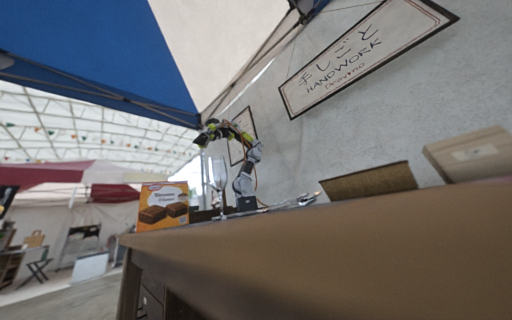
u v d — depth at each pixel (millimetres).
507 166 267
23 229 4031
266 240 66
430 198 73
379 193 348
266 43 1246
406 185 318
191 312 577
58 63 1218
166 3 1149
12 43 1066
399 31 559
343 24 817
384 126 599
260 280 65
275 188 965
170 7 1163
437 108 510
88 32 1143
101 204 5184
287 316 87
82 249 4440
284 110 1003
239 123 1220
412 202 67
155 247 184
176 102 1806
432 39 544
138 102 1541
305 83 824
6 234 3099
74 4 1031
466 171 297
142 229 464
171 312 542
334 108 766
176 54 1454
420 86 550
